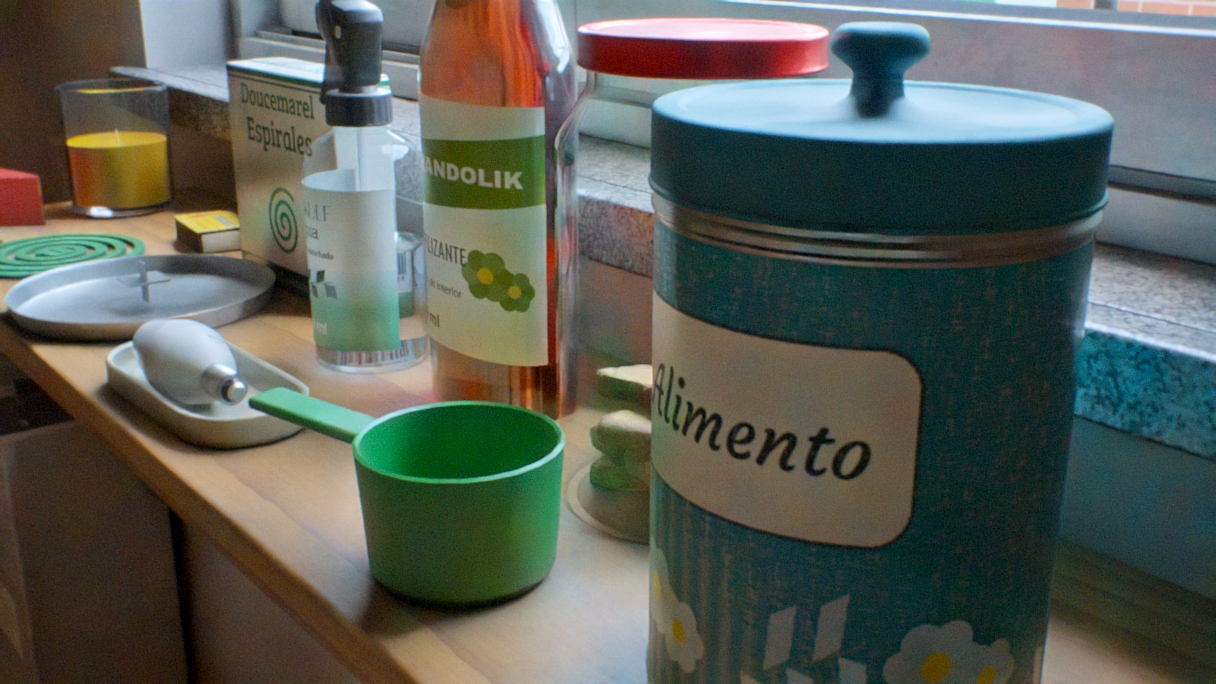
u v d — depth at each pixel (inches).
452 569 15.43
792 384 11.37
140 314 27.31
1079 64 19.44
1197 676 14.40
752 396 11.62
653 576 13.67
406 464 17.28
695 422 12.23
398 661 14.66
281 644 42.86
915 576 11.72
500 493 15.21
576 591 16.16
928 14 21.45
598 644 14.98
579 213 23.47
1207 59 17.91
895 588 11.75
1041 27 19.82
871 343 11.04
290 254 28.57
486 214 20.19
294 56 40.44
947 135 10.96
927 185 10.55
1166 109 18.51
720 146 11.17
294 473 19.57
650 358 24.25
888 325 10.98
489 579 15.57
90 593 46.62
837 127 11.36
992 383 11.29
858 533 11.60
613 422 17.96
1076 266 11.56
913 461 11.36
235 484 19.18
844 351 11.11
